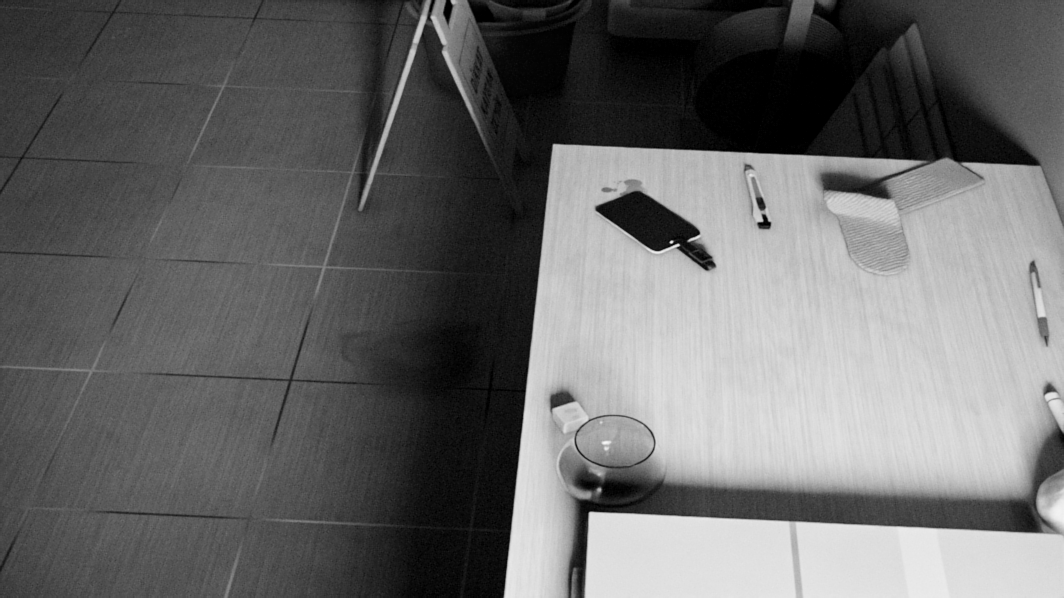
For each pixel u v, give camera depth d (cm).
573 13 280.4
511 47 279.2
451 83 292.2
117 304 239.0
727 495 118.0
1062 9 155.7
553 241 144.4
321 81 296.7
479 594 193.7
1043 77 160.4
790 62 242.8
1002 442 123.7
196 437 215.3
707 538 107.7
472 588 194.4
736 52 248.6
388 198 264.9
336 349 231.7
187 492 206.7
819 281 140.5
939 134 201.2
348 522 203.0
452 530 202.4
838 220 148.6
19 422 216.8
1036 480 120.3
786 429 124.2
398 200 264.5
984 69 184.6
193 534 200.5
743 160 156.9
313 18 317.6
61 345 230.7
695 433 123.5
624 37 306.5
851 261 143.2
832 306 137.6
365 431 217.3
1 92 289.9
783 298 138.3
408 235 256.2
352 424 218.4
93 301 239.5
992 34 182.2
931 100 207.7
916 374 130.3
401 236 255.9
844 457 121.8
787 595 103.7
